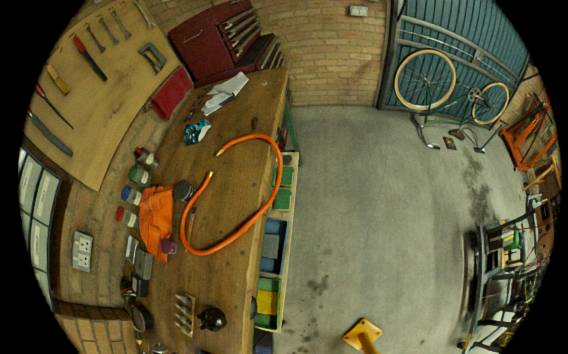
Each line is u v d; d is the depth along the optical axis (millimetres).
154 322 308
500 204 809
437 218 1043
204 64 737
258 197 450
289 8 848
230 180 493
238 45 730
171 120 750
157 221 434
